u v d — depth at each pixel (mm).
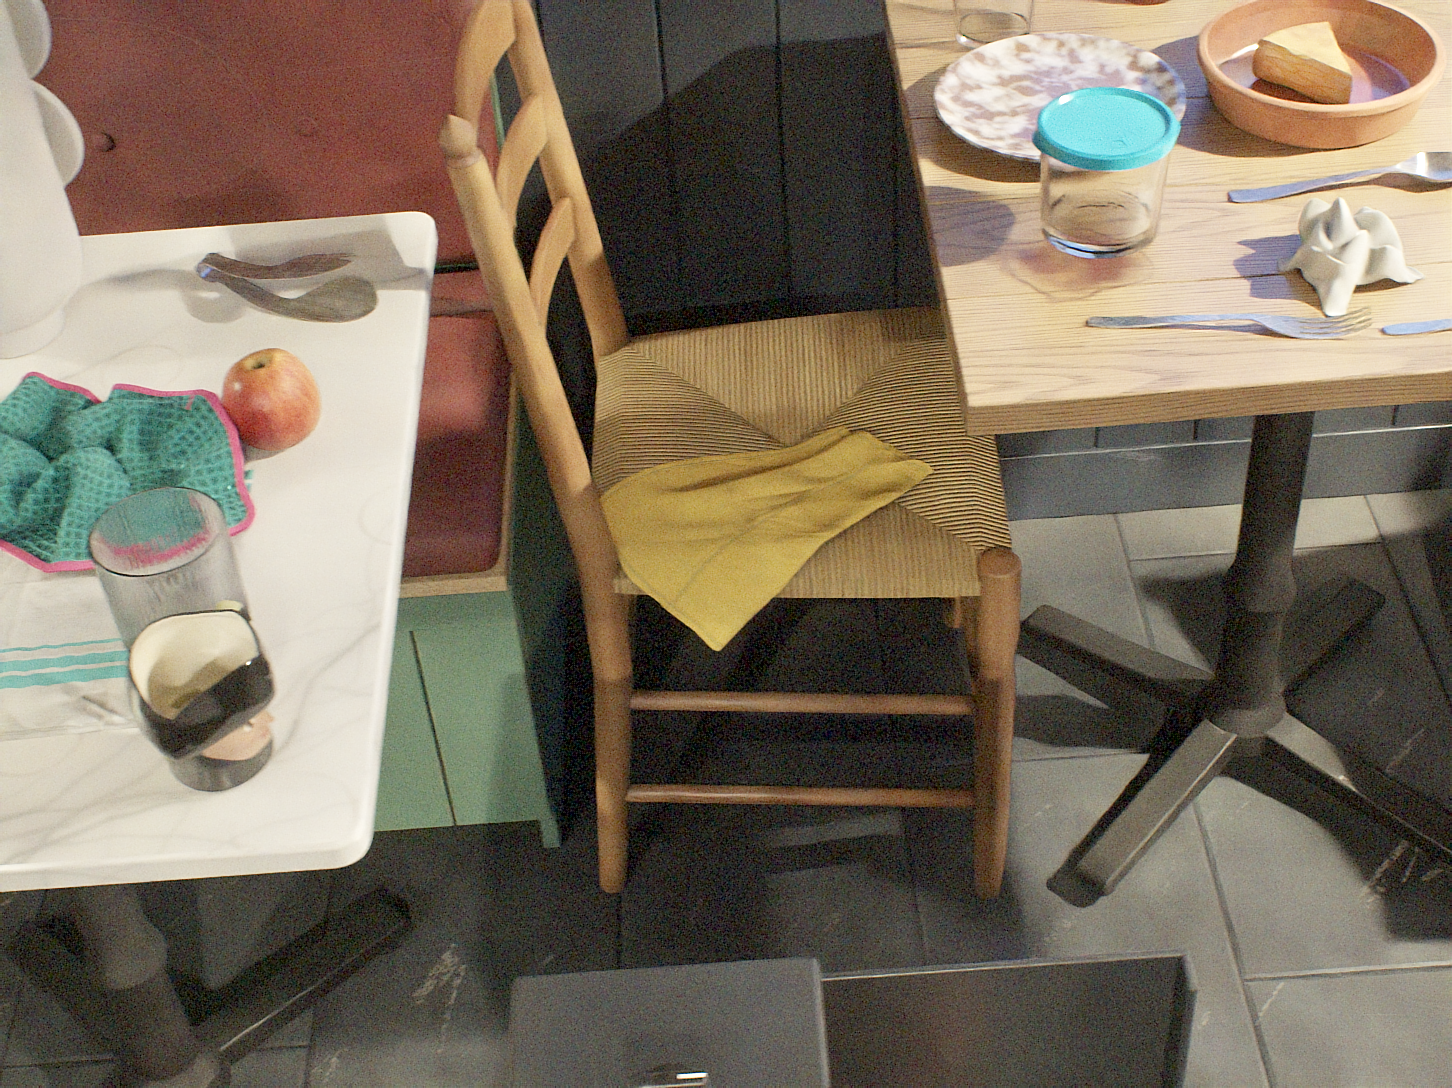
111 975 1795
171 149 2053
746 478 1899
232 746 1238
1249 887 2093
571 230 1977
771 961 1180
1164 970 1197
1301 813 2160
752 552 1835
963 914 2091
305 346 1595
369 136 2052
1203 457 2464
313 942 2116
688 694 1952
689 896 2129
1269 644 2099
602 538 1814
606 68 2100
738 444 1965
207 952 2114
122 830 1243
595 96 2121
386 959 2094
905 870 2136
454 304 2124
